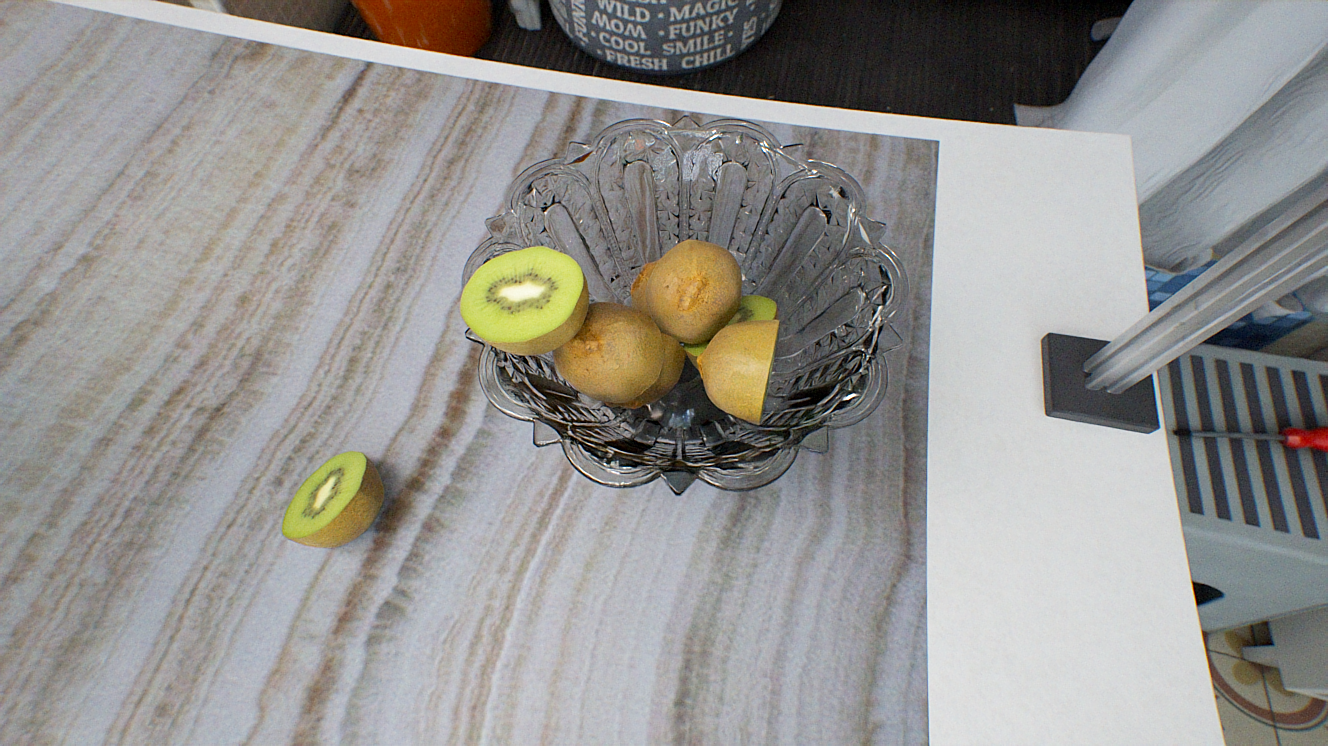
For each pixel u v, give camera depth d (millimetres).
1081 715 402
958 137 590
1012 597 427
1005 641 417
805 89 1083
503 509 455
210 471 472
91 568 447
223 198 573
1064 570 434
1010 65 1093
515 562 439
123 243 554
